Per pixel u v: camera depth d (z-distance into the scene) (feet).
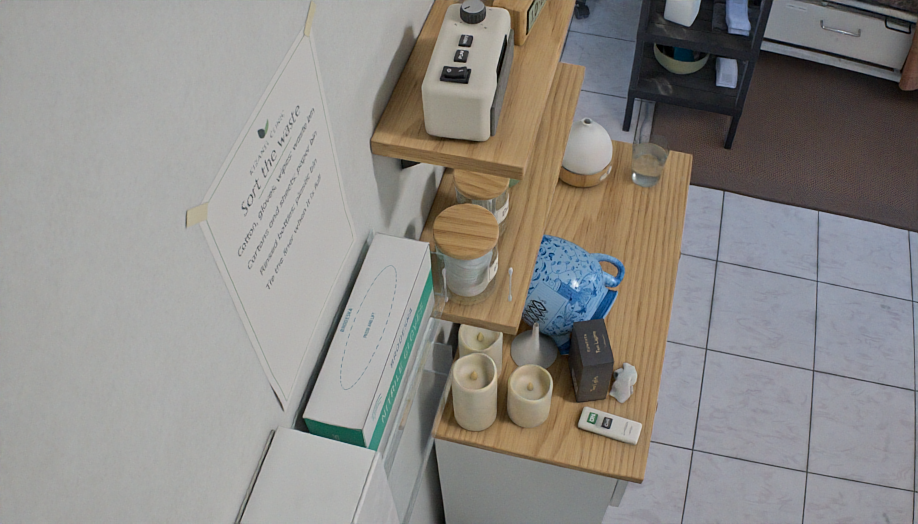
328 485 2.438
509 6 3.074
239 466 2.359
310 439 2.523
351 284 3.091
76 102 1.336
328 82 2.460
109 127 1.448
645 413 4.805
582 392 4.758
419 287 3.078
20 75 1.179
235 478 2.344
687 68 9.238
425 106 2.807
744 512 7.234
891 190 9.263
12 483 1.333
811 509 7.210
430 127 2.879
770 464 7.486
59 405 1.449
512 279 3.830
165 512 1.943
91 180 1.428
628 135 9.845
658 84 9.375
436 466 5.824
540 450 4.699
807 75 10.381
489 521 5.899
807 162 9.526
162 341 1.798
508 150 2.902
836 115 9.961
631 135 9.844
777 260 8.775
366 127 2.895
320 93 2.412
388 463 4.294
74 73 1.312
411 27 3.165
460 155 2.896
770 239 8.935
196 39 1.678
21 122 1.207
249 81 1.960
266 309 2.337
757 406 7.823
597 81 10.382
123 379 1.662
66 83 1.297
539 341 4.923
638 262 5.406
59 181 1.337
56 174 1.325
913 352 8.074
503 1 3.086
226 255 2.030
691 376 8.034
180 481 1.999
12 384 1.302
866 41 9.245
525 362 4.971
